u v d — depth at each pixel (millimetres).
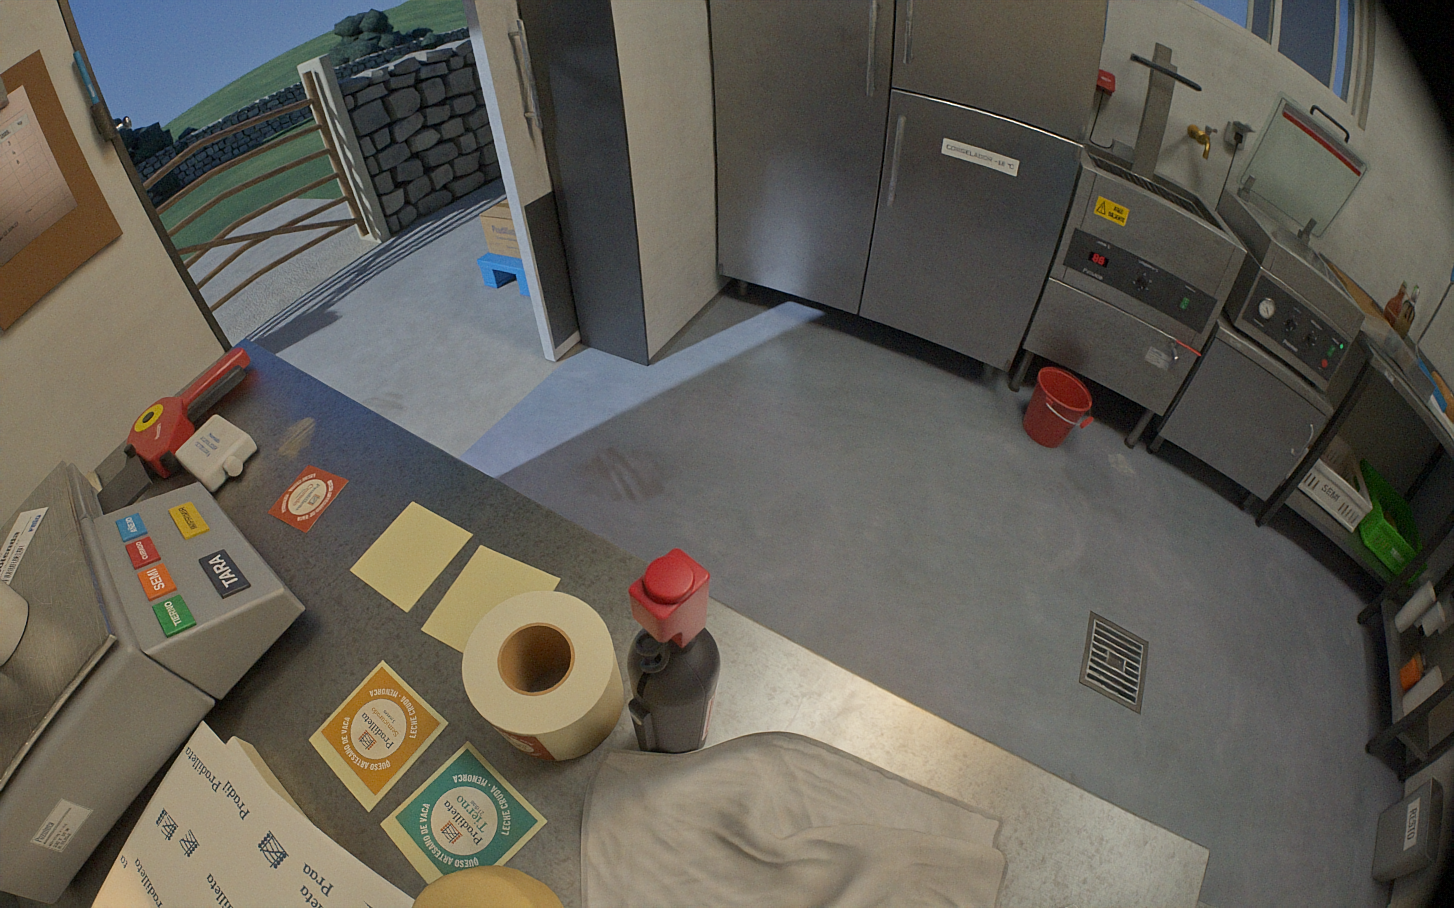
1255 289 768
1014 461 1492
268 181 6013
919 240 1486
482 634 320
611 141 1378
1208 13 534
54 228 458
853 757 300
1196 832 660
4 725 232
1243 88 600
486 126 3429
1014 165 1107
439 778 329
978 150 1153
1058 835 233
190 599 350
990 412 1637
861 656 1209
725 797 299
